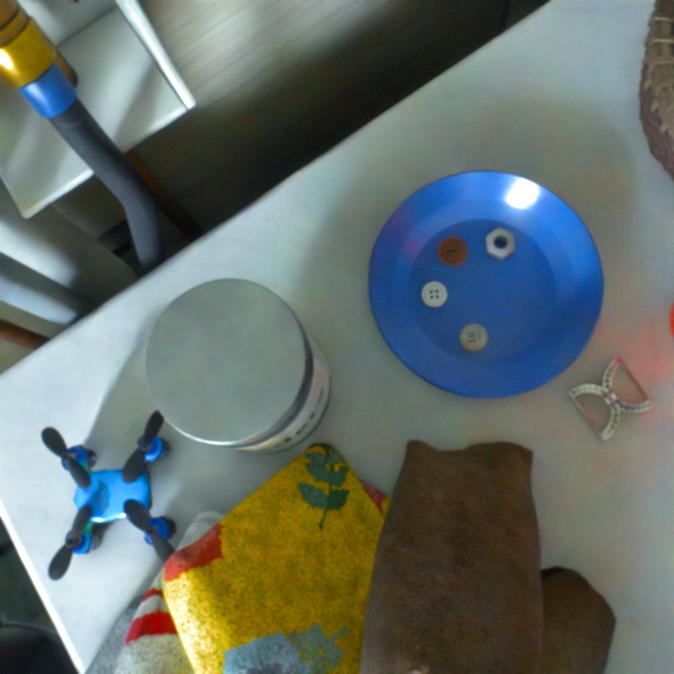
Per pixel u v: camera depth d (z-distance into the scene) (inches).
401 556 15.13
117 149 16.40
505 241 18.99
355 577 16.13
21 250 19.06
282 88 26.02
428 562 15.07
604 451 17.79
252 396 14.27
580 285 18.10
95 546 18.31
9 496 19.20
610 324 18.45
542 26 20.49
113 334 19.88
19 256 19.18
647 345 18.23
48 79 14.26
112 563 18.52
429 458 17.01
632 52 20.02
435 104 20.32
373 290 18.30
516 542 15.94
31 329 29.93
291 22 23.16
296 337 14.43
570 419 18.05
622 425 17.87
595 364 18.27
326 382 17.44
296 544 15.96
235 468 18.70
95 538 18.05
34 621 53.74
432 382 17.57
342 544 16.43
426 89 20.48
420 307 18.93
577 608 16.06
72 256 21.33
